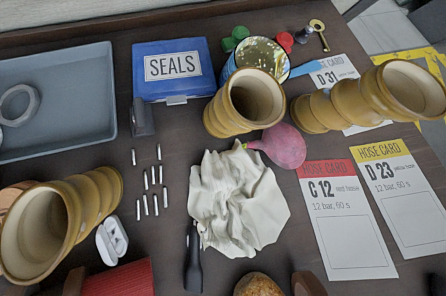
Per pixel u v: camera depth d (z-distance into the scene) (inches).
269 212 15.20
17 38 21.34
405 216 14.93
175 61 19.30
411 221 14.79
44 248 9.24
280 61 15.48
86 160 17.35
